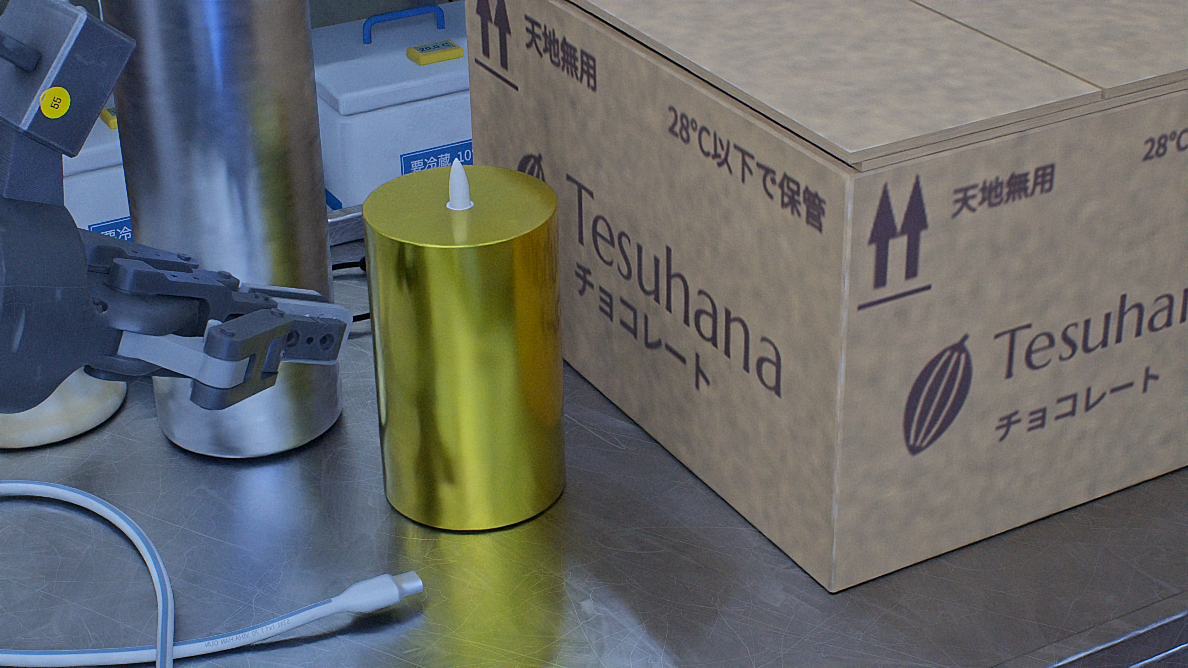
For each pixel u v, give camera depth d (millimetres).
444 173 811
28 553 804
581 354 914
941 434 763
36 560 799
